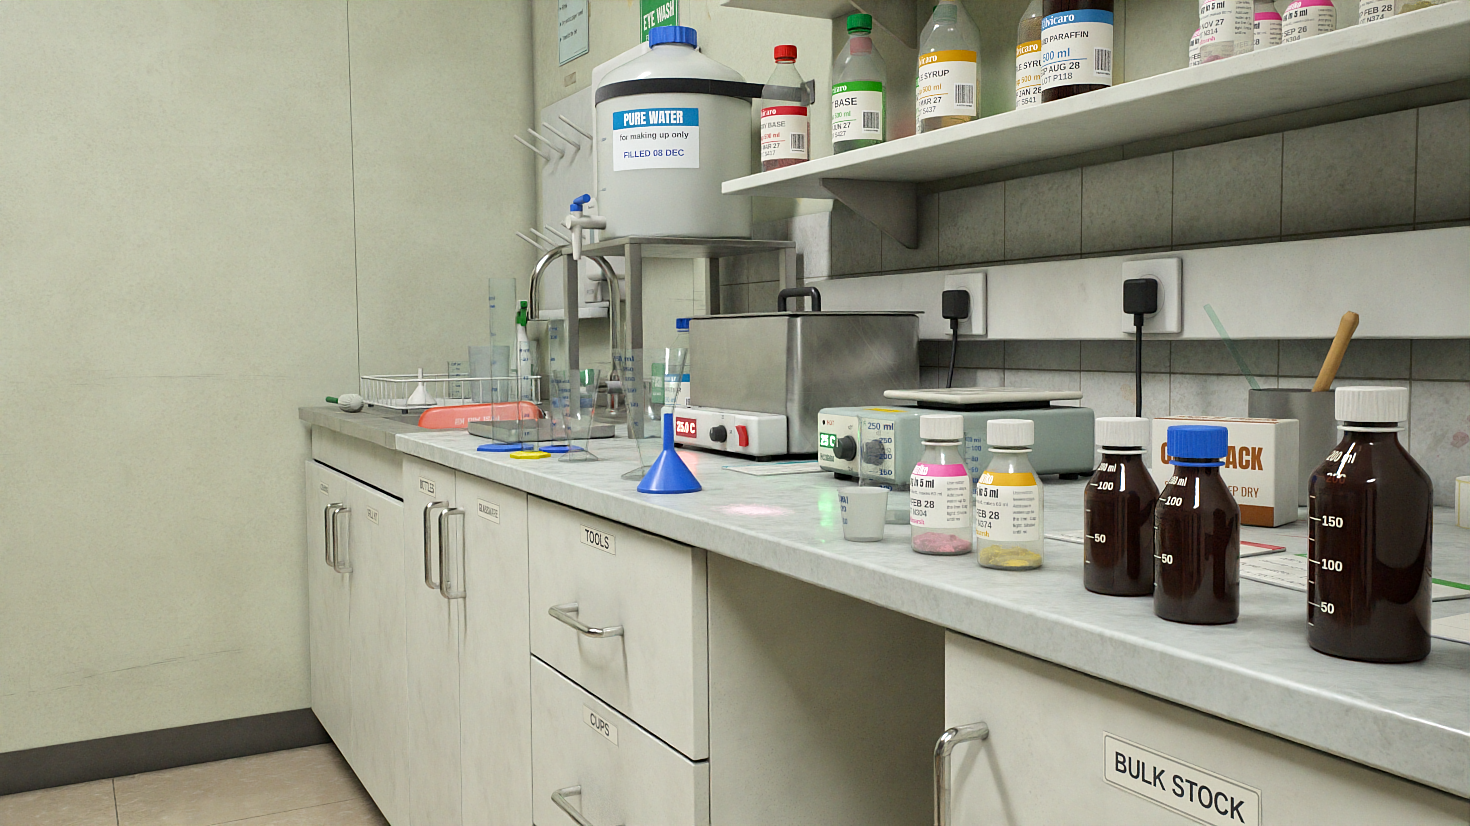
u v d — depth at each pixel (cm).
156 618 313.3
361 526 264.3
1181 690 68.3
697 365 196.0
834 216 215.5
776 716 129.5
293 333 324.8
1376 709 58.3
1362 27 105.6
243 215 318.1
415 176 337.2
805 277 224.6
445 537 194.2
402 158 335.4
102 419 305.8
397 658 239.0
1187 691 67.9
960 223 185.5
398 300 336.6
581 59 318.2
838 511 122.5
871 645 134.5
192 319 313.8
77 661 305.9
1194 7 147.8
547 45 339.5
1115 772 74.4
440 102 339.3
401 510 232.1
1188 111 134.6
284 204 322.4
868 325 176.0
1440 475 122.7
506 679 179.1
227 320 317.5
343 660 286.7
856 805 134.6
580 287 320.4
